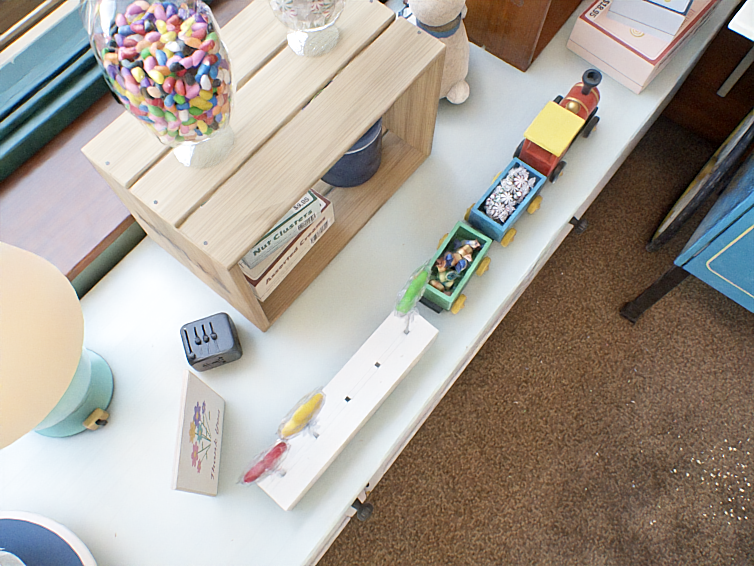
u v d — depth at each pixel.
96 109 1.011
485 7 1.038
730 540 1.315
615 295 1.507
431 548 1.307
